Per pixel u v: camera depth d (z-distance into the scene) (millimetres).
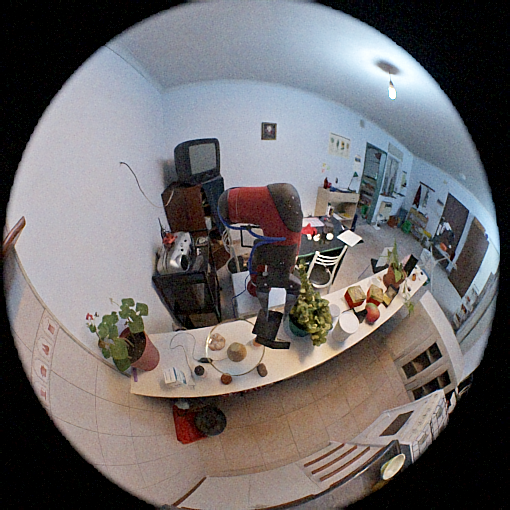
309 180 2447
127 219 777
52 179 139
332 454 412
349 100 1266
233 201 327
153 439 340
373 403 797
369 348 1287
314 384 1132
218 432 678
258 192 313
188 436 586
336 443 547
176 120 1399
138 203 938
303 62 656
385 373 997
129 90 428
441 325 545
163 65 500
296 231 321
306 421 864
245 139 1829
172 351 628
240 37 347
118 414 258
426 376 497
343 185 2646
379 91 601
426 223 2538
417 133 901
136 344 504
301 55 539
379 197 3068
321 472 254
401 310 1546
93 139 315
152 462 194
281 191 294
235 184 2216
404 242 2960
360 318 640
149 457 210
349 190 2540
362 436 512
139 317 497
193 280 1090
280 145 1982
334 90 1121
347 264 2374
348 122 1805
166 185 1683
